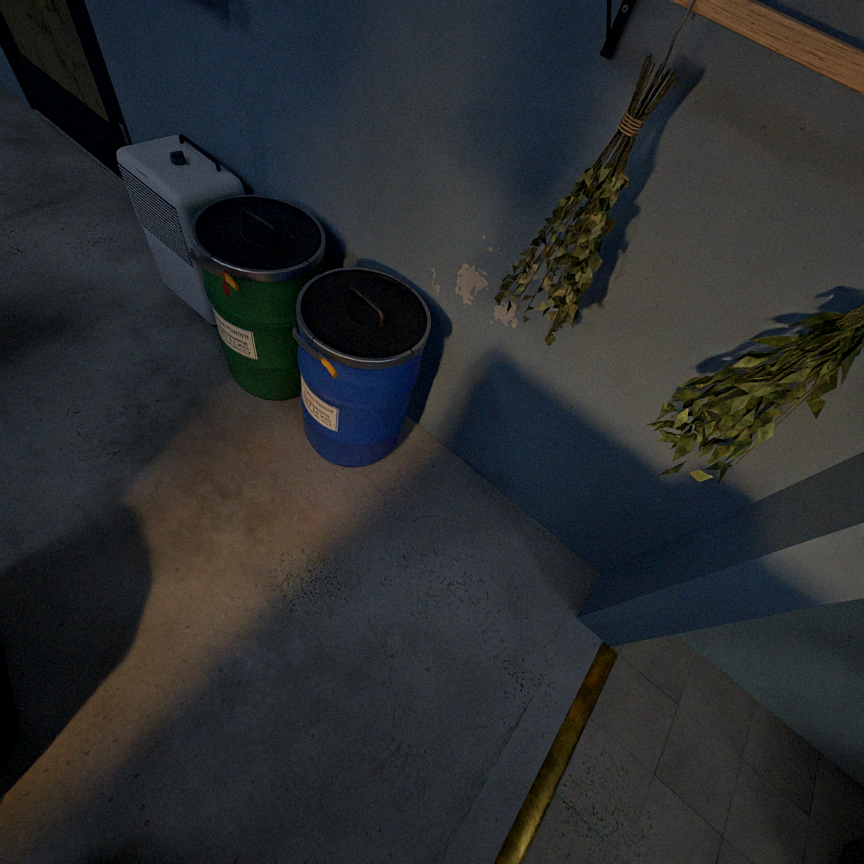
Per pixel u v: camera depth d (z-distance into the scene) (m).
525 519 1.387
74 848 0.813
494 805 0.983
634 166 0.657
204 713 0.958
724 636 1.163
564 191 0.742
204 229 1.030
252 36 0.955
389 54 0.789
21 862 0.790
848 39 0.468
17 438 1.180
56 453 1.181
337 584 1.160
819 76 0.495
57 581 1.028
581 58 0.620
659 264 0.717
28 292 1.432
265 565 1.146
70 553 1.064
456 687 1.092
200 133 1.281
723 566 0.801
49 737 0.884
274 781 0.924
